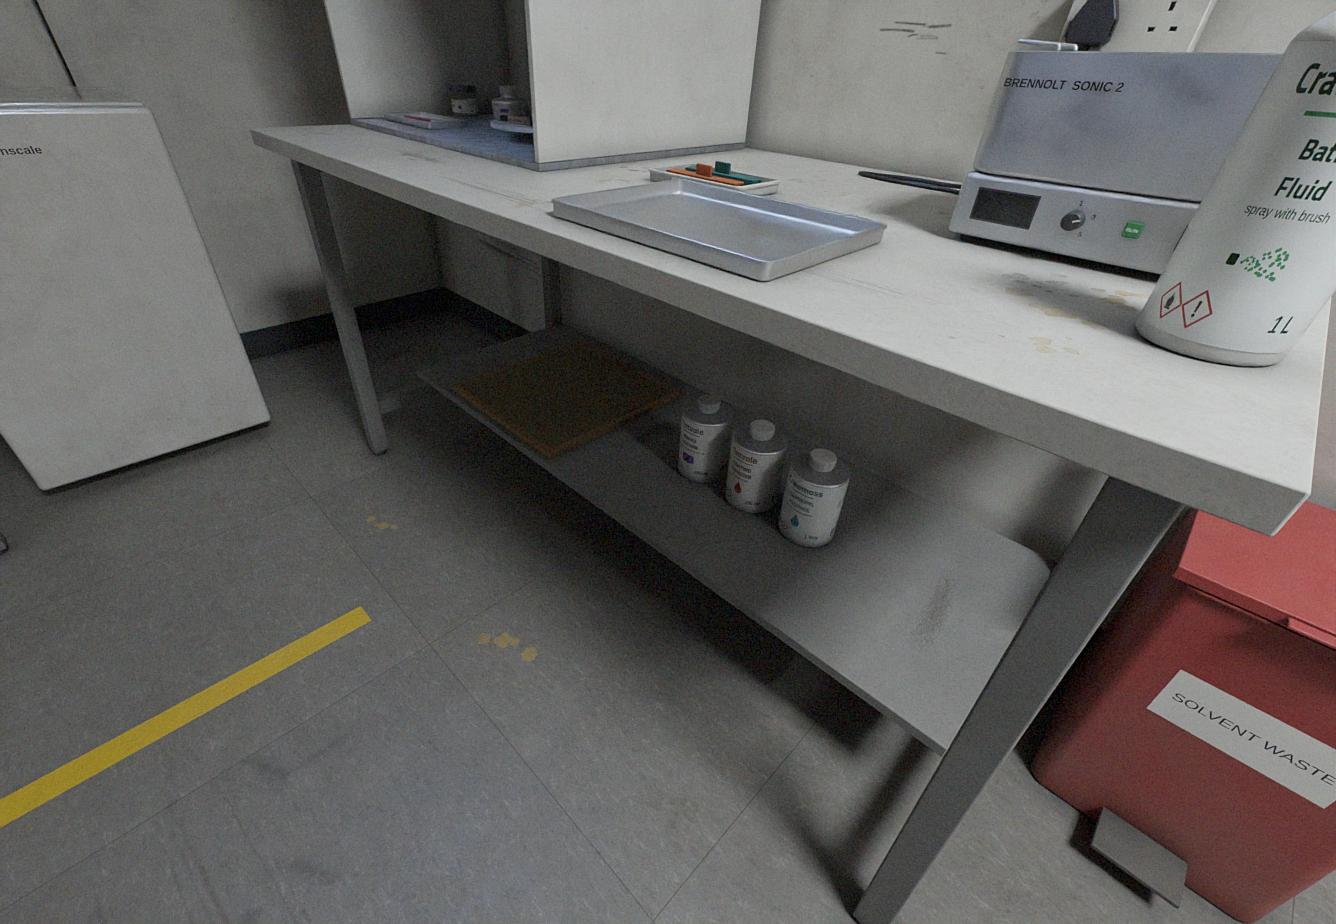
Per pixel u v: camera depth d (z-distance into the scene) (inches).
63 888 31.70
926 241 25.64
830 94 42.85
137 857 32.89
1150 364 15.75
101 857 32.87
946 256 23.78
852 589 39.38
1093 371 15.25
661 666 43.99
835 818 35.64
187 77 66.31
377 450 64.00
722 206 29.24
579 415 55.32
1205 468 12.12
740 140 47.33
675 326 63.15
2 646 43.56
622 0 34.95
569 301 74.88
